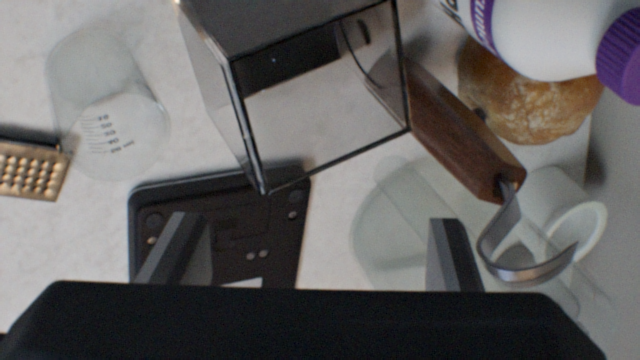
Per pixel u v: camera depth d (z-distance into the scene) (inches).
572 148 22.96
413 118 16.52
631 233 23.68
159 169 17.12
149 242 17.33
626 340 26.27
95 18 14.39
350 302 5.54
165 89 16.00
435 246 7.48
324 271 21.41
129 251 17.71
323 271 21.39
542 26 12.16
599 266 26.27
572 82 17.58
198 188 17.28
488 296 5.59
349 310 5.46
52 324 5.27
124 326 5.27
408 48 18.07
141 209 16.66
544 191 22.18
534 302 5.51
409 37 17.89
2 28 13.66
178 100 16.29
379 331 5.24
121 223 17.53
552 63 12.62
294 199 18.30
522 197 22.52
